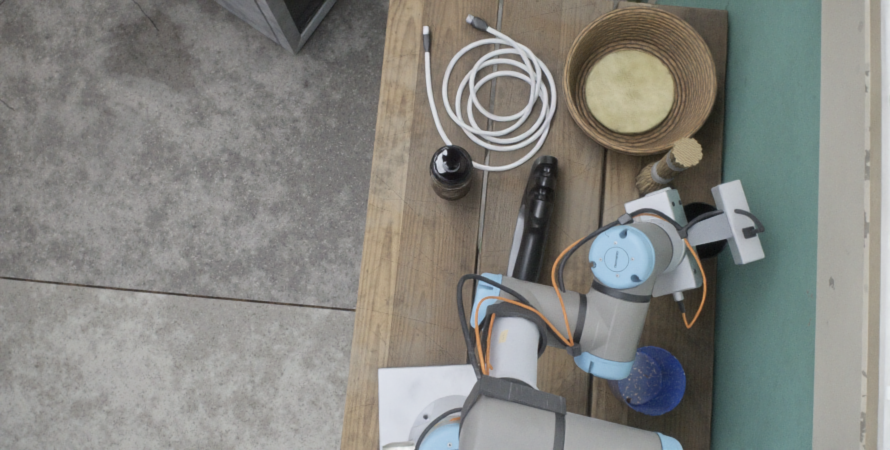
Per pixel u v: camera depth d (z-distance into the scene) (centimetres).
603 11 109.8
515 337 71.7
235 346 180.2
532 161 106.7
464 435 60.3
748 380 92.3
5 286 182.6
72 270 183.1
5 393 178.9
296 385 178.8
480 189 106.1
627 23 105.7
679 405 101.7
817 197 78.5
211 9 192.5
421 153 106.9
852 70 73.3
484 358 65.4
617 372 78.6
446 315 103.6
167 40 191.4
